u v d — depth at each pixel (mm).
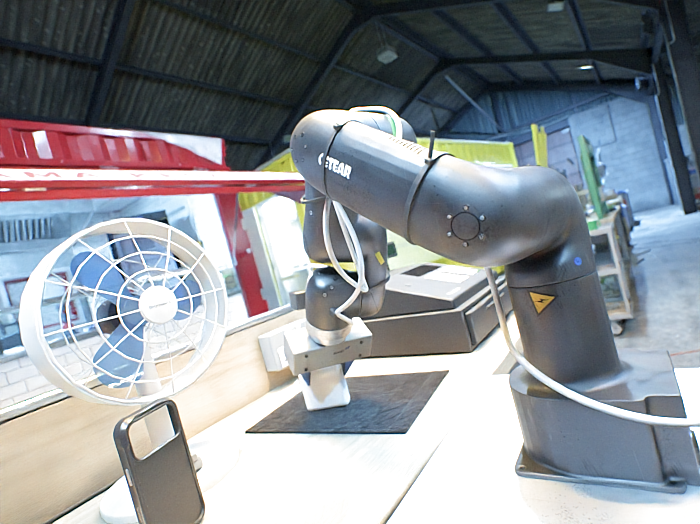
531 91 15175
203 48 7458
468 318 831
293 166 5260
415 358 896
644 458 317
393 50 9335
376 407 669
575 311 350
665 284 4180
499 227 285
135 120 7919
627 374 357
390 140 339
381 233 578
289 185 3006
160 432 598
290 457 582
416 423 583
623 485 327
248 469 580
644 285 4355
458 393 648
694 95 5790
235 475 572
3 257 4410
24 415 587
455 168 302
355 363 985
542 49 10930
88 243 5103
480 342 886
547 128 14959
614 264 3281
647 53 9419
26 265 4557
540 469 370
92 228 526
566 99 14577
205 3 6736
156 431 597
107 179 1974
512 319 1004
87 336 2713
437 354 882
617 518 300
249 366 906
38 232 4581
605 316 360
